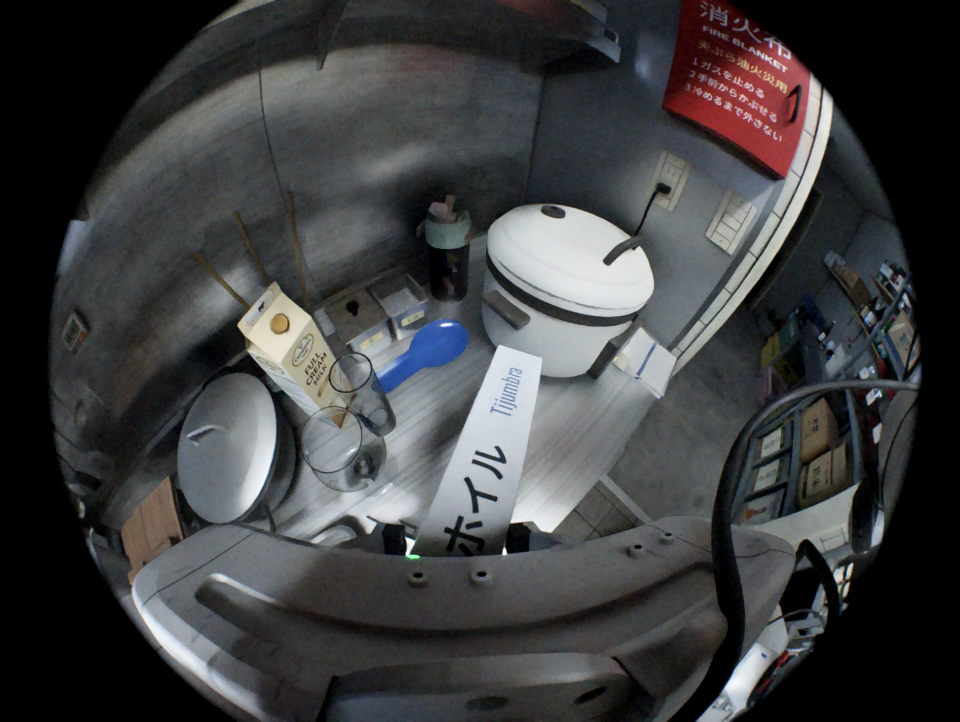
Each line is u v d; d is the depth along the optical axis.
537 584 0.057
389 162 0.372
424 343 0.522
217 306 0.303
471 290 0.636
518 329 0.382
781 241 0.233
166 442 0.275
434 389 0.478
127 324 0.145
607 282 0.321
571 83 0.353
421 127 0.352
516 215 0.399
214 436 0.249
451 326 0.546
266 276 0.331
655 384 0.512
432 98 0.313
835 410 0.590
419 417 0.445
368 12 0.102
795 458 0.655
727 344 1.824
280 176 0.259
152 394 0.235
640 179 0.413
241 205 0.240
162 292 0.194
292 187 0.287
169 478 0.200
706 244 0.381
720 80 0.112
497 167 0.532
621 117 0.345
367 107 0.264
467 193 0.541
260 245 0.310
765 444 1.041
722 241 0.344
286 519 0.310
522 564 0.069
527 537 0.109
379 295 0.538
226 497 0.213
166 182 0.107
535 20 0.161
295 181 0.283
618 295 0.327
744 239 0.305
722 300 0.409
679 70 0.151
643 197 0.434
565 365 0.446
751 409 1.433
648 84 0.247
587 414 0.471
